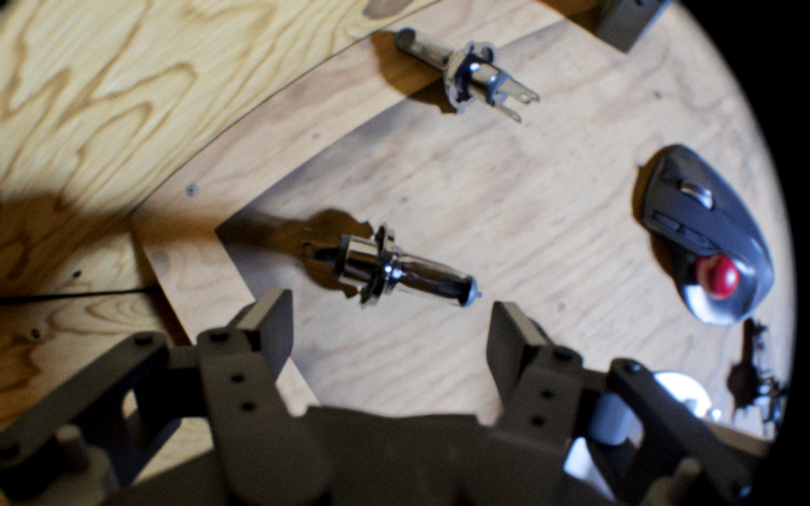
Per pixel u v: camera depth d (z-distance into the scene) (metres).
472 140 0.206
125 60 0.130
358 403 0.226
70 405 0.063
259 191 0.229
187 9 0.124
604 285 0.197
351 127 0.217
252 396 0.064
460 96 0.198
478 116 0.204
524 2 0.190
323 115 0.219
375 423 0.068
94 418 0.066
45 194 0.167
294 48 0.193
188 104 0.188
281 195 0.226
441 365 0.217
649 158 0.185
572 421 0.056
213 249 0.236
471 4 0.197
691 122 0.174
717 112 0.166
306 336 0.229
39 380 0.215
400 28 0.207
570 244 0.200
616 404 0.080
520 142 0.201
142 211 0.244
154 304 0.398
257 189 0.229
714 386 0.182
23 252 0.192
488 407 0.213
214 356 0.086
